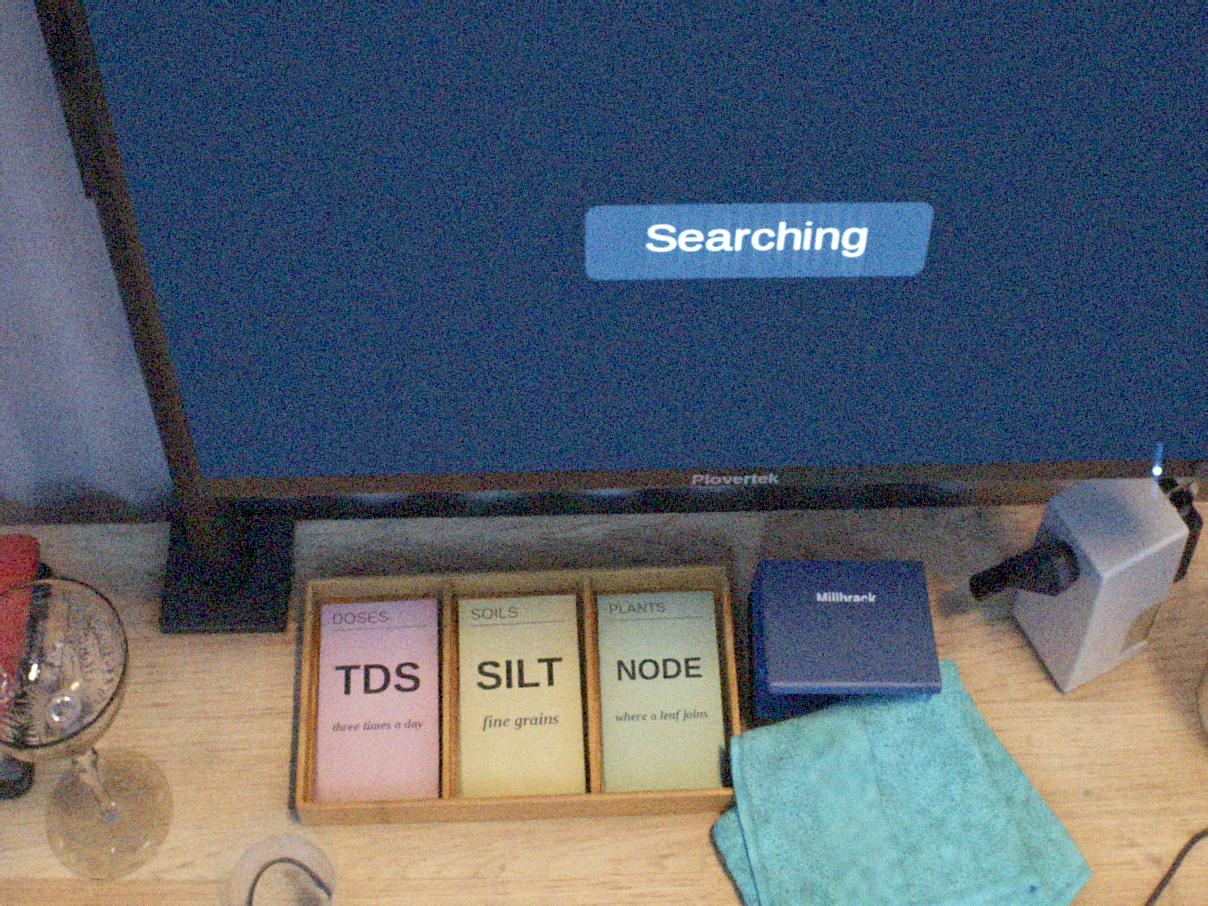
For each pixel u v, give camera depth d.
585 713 1.104
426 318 0.811
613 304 0.808
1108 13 0.687
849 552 1.169
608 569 1.136
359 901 1.044
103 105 0.711
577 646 1.121
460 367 0.837
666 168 0.746
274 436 0.872
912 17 0.688
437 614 1.137
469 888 1.049
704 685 1.110
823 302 0.810
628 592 1.149
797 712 1.091
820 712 1.073
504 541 1.173
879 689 1.039
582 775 1.076
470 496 1.214
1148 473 0.914
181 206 0.754
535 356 0.833
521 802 1.055
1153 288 0.806
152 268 0.781
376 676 1.109
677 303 0.808
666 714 1.099
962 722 1.057
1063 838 1.045
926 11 0.686
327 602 1.144
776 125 0.729
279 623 1.131
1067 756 1.093
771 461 0.896
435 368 0.837
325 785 1.071
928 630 1.069
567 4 0.680
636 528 1.178
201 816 1.071
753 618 1.115
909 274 0.797
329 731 1.090
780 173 0.749
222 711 1.108
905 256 0.788
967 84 0.714
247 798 1.078
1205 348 0.838
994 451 0.895
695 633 1.129
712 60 0.703
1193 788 1.081
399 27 0.686
